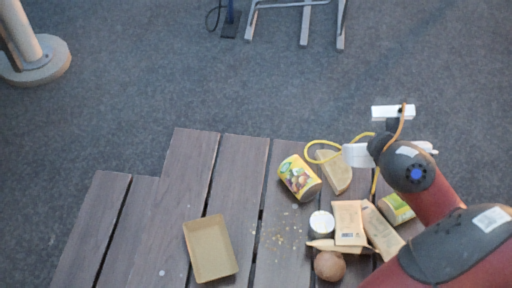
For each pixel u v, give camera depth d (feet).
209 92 8.019
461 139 7.553
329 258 3.486
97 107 7.745
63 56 8.229
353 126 7.653
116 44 8.684
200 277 3.582
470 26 9.291
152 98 7.900
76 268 4.614
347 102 7.969
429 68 8.531
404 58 8.674
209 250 3.726
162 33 8.906
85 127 7.485
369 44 8.882
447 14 9.502
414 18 9.394
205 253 3.710
